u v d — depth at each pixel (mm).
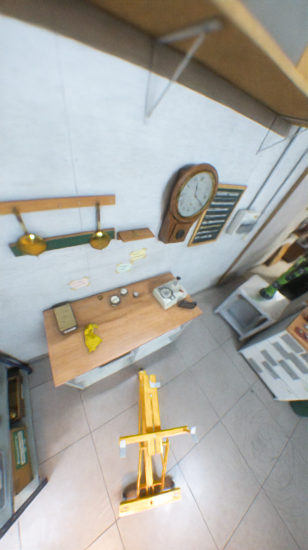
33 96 370
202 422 1453
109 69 398
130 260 1113
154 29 346
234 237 1705
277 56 330
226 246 1778
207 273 2133
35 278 814
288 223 2196
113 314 1121
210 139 711
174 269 1556
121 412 1394
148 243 1076
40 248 665
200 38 301
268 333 1789
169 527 982
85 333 967
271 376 1645
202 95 554
